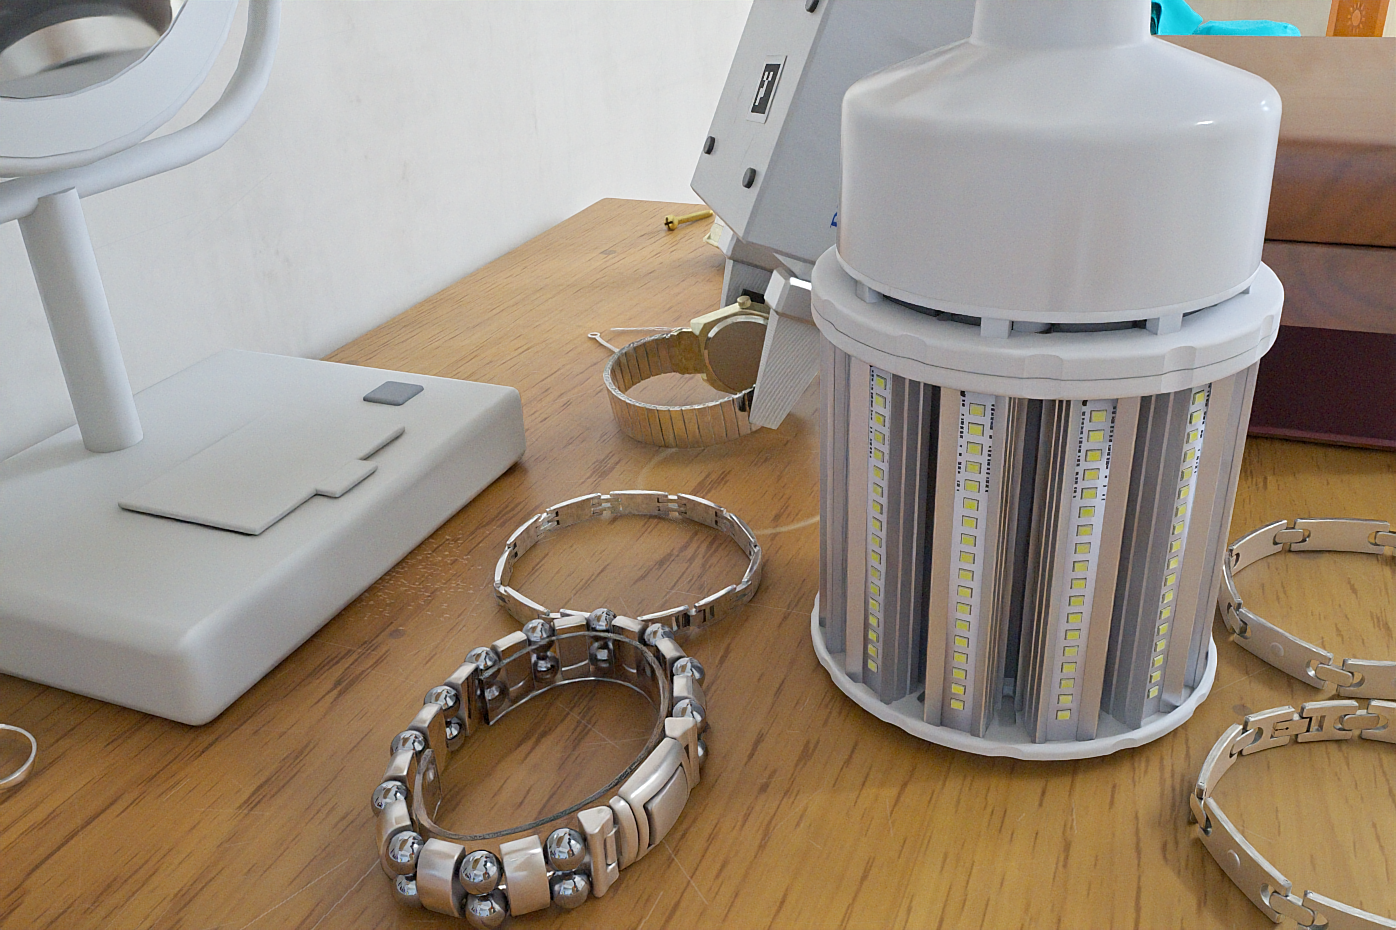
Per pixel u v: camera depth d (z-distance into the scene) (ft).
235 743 0.907
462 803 0.841
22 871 0.800
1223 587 1.005
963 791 0.834
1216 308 0.762
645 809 0.770
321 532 1.013
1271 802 0.814
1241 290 0.747
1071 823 0.804
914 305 0.776
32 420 1.287
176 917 0.760
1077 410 0.732
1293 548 1.087
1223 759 0.826
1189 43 1.643
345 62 1.658
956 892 0.755
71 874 0.796
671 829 0.812
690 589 1.071
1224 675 0.936
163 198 1.405
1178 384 0.722
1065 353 0.707
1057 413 0.753
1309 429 1.255
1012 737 0.855
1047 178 0.681
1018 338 0.729
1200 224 0.700
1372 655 0.952
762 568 1.097
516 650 0.924
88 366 1.125
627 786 0.767
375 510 1.069
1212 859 0.772
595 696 0.941
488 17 1.955
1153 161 0.674
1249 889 0.739
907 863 0.778
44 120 0.996
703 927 0.738
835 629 0.941
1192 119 0.677
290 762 0.886
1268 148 0.719
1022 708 0.868
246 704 0.949
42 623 0.929
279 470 1.097
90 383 1.132
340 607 1.044
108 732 0.925
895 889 0.759
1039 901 0.746
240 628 0.932
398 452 1.140
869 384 0.807
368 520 1.061
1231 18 8.045
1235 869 0.748
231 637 0.924
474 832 0.816
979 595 0.809
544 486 1.253
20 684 0.983
